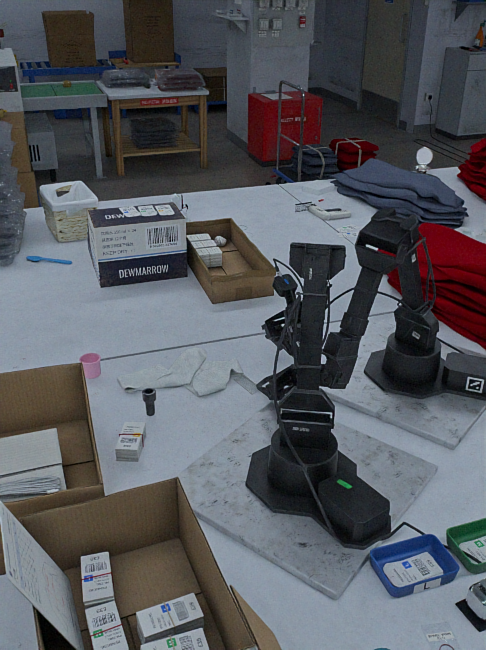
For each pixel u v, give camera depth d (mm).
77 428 1417
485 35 7278
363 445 1365
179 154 6765
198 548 1033
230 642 942
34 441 1245
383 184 2630
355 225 2506
